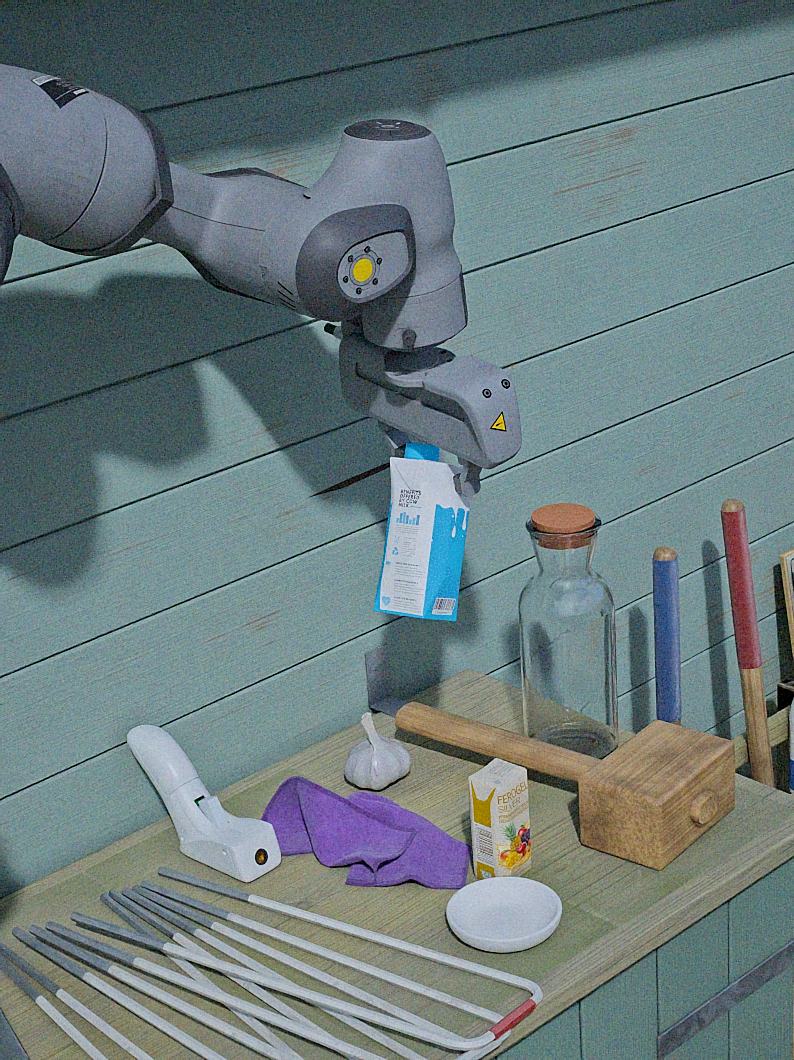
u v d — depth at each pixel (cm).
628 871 170.1
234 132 173.2
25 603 169.5
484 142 194.7
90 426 169.8
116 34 162.5
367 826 175.3
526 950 160.2
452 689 204.4
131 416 172.6
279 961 160.6
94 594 174.4
